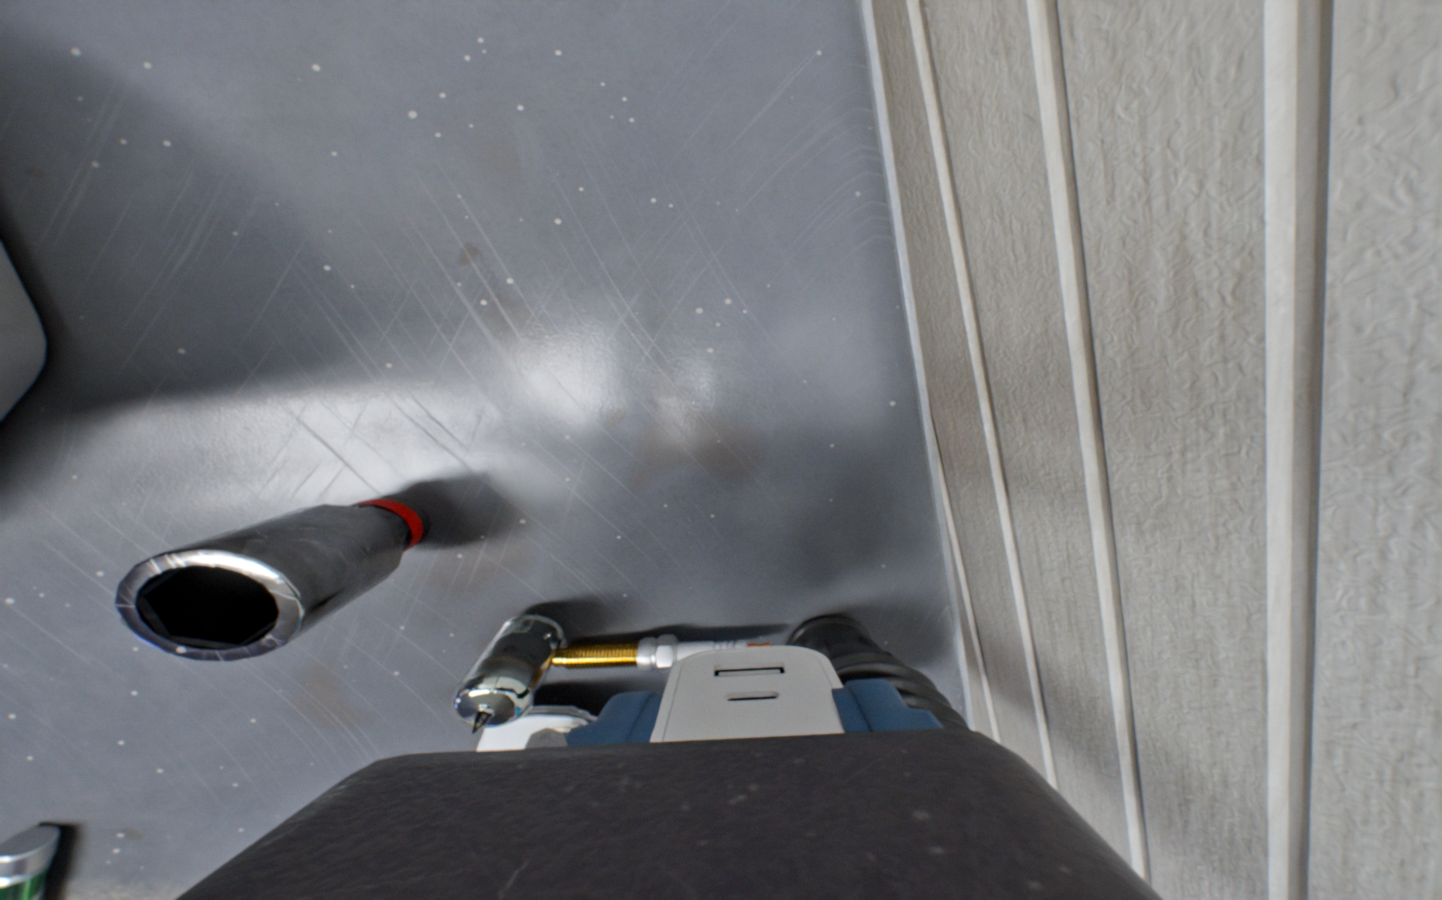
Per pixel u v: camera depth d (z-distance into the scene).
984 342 0.366
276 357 0.141
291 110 0.127
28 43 0.117
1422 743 0.191
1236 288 0.198
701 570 0.174
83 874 0.179
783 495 0.172
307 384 0.144
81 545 0.148
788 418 0.164
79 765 0.167
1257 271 0.189
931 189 0.363
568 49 0.130
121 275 0.132
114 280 0.132
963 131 0.312
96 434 0.142
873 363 0.163
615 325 0.149
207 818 0.179
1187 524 0.256
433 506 0.157
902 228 0.167
